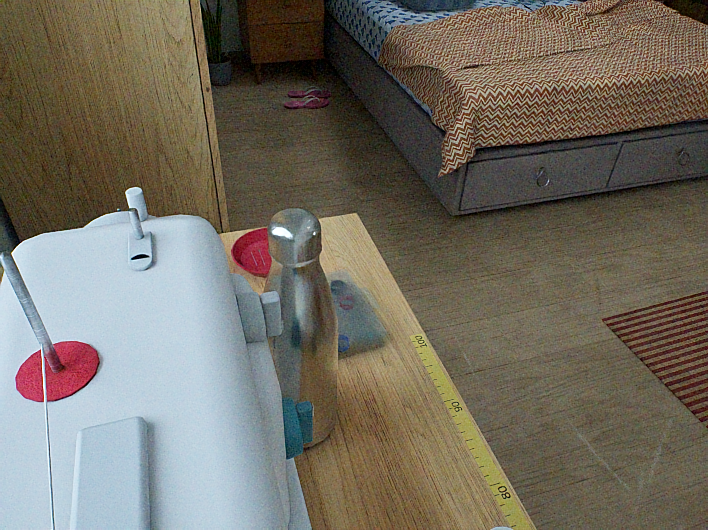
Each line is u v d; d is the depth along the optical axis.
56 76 1.026
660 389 1.575
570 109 1.924
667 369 1.627
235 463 0.201
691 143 2.265
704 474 1.372
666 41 2.257
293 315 0.429
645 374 1.616
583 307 1.832
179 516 0.183
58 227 1.211
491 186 2.075
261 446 0.215
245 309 0.310
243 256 0.763
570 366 1.631
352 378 0.611
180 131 1.162
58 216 1.196
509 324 1.758
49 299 0.260
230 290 0.290
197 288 0.272
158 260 0.286
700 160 2.348
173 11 1.019
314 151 2.614
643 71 1.966
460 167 1.983
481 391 1.548
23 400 0.216
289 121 2.859
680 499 1.318
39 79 1.020
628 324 1.768
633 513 1.288
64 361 0.230
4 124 1.049
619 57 2.083
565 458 1.393
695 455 1.413
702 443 1.441
